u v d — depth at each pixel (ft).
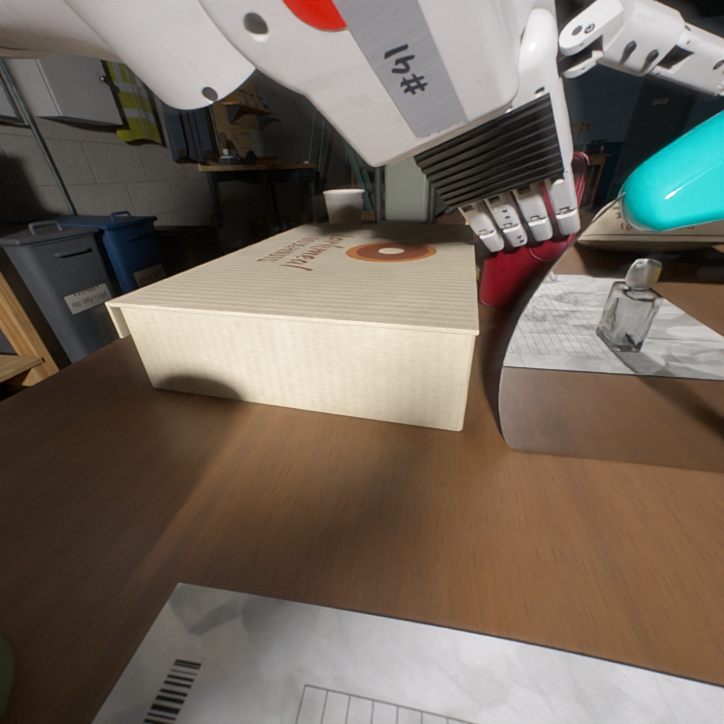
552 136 0.596
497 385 0.822
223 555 0.481
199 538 0.504
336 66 0.372
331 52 0.359
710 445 0.557
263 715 0.342
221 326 0.704
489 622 0.402
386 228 1.457
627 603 0.418
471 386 0.821
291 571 0.459
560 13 21.660
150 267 5.748
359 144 0.473
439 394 0.652
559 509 0.528
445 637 0.389
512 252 1.126
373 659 0.374
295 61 0.370
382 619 0.406
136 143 7.459
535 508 0.530
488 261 1.184
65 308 4.484
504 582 0.439
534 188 0.771
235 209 11.192
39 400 0.826
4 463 0.652
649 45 0.501
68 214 6.192
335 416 0.740
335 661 0.374
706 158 0.358
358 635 0.393
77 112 5.809
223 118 10.210
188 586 0.445
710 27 21.017
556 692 0.350
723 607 0.416
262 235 12.161
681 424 0.547
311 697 0.351
